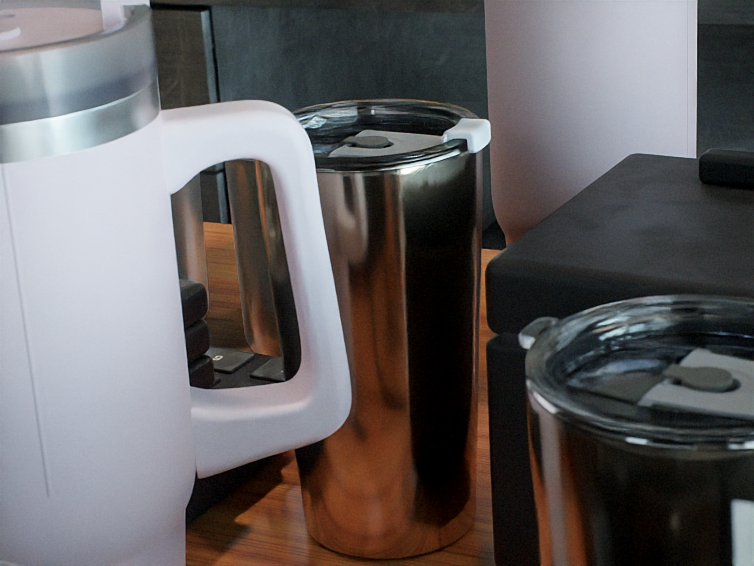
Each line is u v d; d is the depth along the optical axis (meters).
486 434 0.795
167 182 0.528
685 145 0.766
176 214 0.903
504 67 0.758
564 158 0.751
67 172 0.487
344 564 0.691
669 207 0.632
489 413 0.613
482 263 1.012
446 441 0.679
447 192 0.640
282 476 0.768
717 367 0.444
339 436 0.673
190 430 0.554
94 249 0.498
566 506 0.428
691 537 0.409
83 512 0.520
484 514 0.723
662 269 0.573
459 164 0.641
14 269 0.490
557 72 0.739
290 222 0.543
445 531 0.695
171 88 2.318
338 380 0.563
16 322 0.495
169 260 0.530
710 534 0.408
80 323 0.502
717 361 0.451
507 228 0.789
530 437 0.443
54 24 0.524
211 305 0.973
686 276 0.565
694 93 0.768
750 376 0.441
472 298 0.671
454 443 0.683
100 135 0.491
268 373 0.817
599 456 0.412
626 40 0.731
